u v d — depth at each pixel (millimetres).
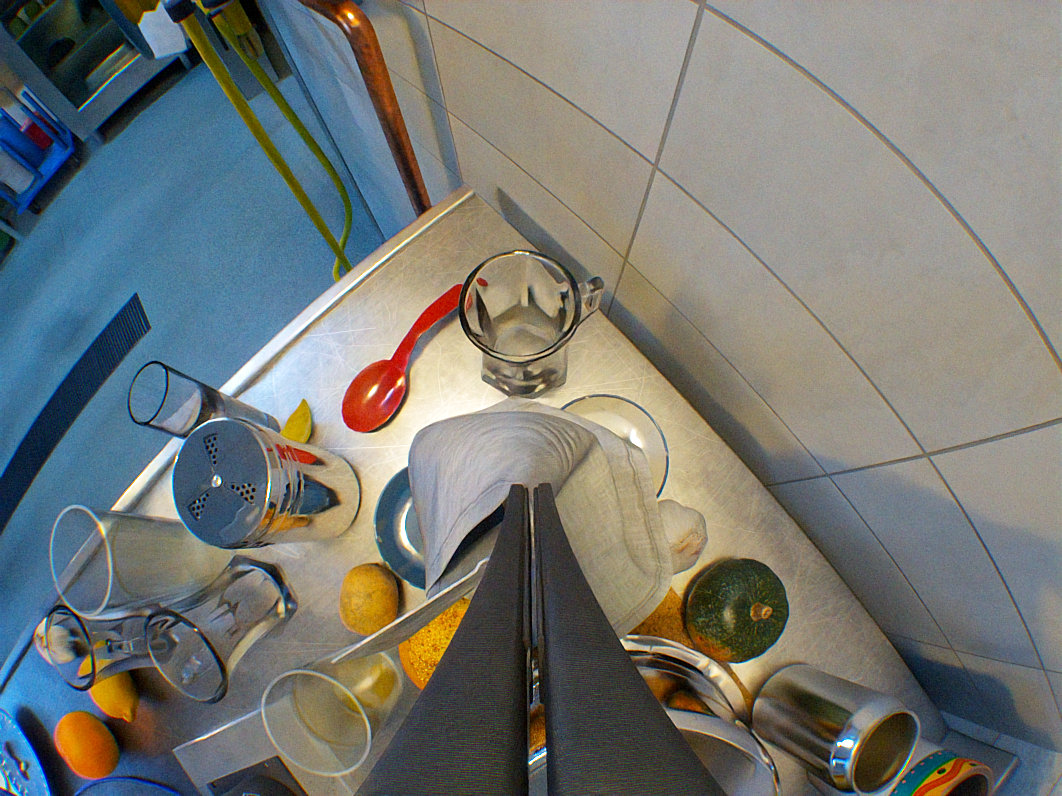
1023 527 143
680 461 342
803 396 257
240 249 1371
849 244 160
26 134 1295
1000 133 76
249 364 364
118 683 276
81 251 1433
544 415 246
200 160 1485
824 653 302
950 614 233
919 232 127
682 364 367
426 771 52
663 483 319
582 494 289
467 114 342
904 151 111
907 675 290
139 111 1616
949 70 78
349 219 1102
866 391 206
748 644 263
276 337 368
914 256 135
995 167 85
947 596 228
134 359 1302
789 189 168
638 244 297
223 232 1392
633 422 338
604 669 69
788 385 264
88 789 269
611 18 168
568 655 72
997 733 223
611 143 241
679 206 236
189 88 1614
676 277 288
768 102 144
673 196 234
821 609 311
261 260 1356
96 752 246
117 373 1294
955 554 203
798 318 218
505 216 443
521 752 58
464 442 219
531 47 223
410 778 51
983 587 189
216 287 1343
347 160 845
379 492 344
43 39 1115
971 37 64
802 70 122
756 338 261
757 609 265
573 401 334
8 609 1095
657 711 60
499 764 54
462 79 305
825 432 260
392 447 351
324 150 1448
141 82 1486
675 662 297
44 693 296
